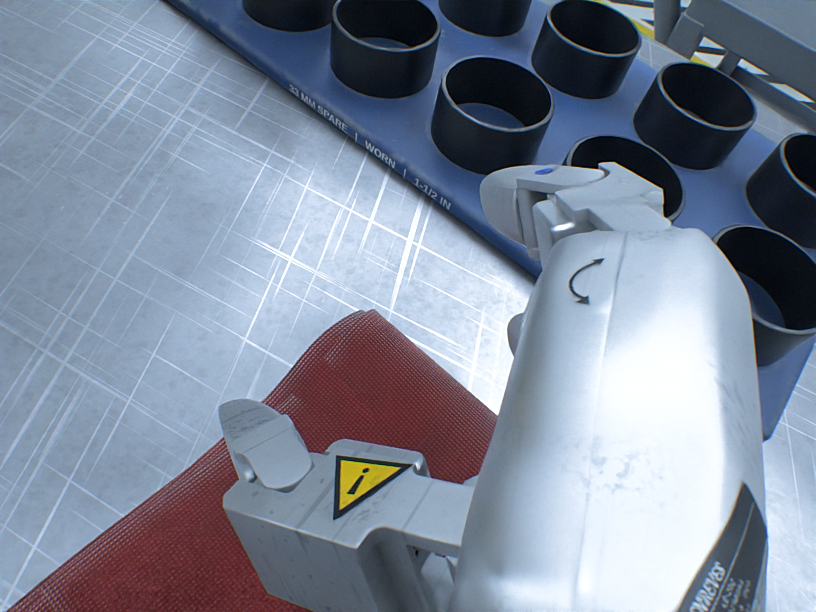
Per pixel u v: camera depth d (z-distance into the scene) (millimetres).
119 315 258
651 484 70
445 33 397
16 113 313
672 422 73
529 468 78
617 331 86
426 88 361
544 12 434
